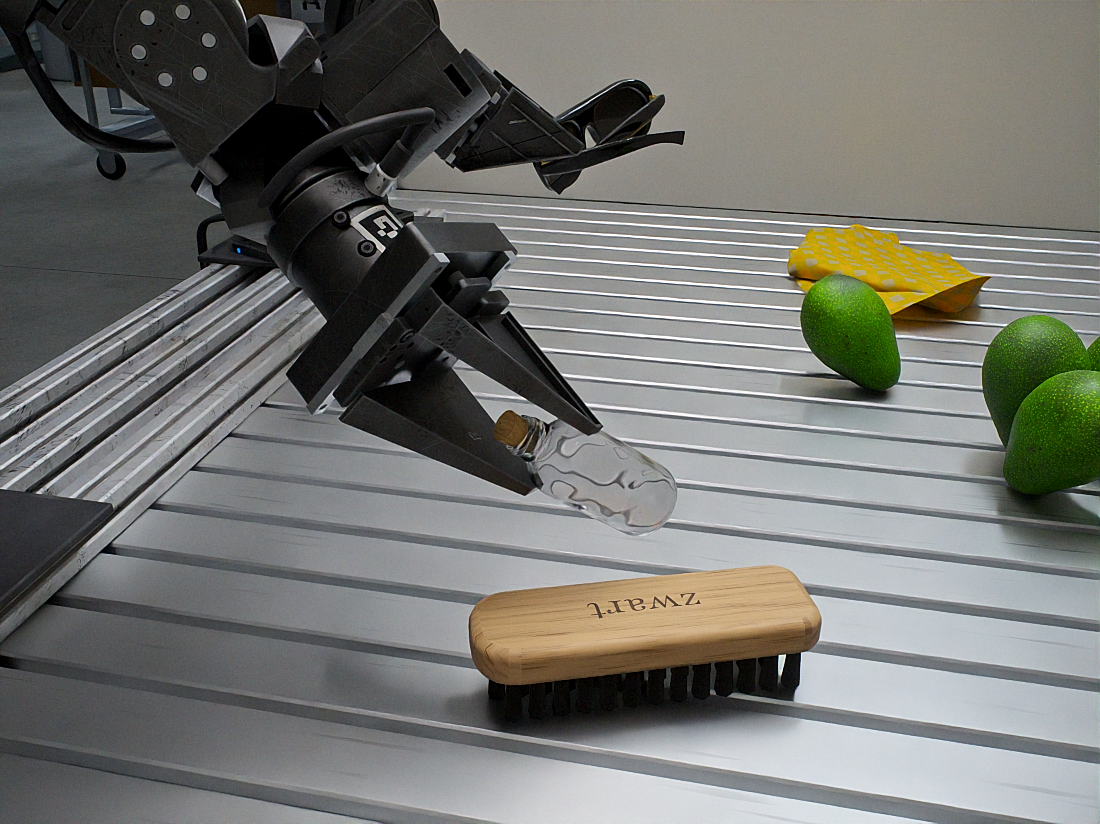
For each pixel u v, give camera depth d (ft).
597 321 3.109
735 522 2.097
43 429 2.230
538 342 2.956
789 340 2.981
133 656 1.713
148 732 1.556
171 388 2.564
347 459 2.326
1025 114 3.893
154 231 12.159
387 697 1.628
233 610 1.826
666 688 1.660
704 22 3.999
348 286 1.502
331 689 1.643
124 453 2.135
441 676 1.673
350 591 1.878
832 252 3.525
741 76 4.052
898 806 1.451
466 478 2.252
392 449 2.376
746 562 1.969
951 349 2.927
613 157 2.804
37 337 9.171
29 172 14.785
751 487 2.224
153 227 12.309
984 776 1.487
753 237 3.910
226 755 1.515
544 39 4.154
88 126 1.510
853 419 2.523
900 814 1.457
